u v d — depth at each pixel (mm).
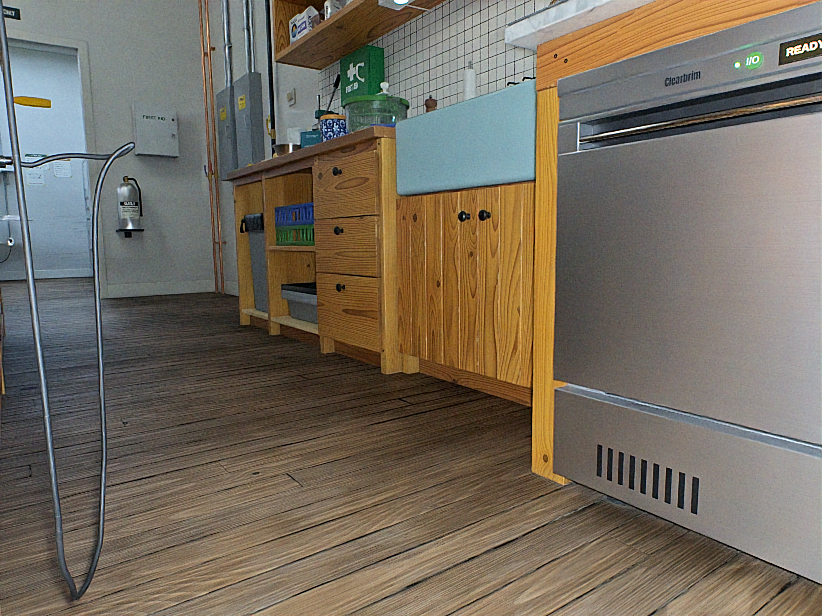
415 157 1933
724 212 803
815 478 744
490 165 1642
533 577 849
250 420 1610
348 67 3125
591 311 1002
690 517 890
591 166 976
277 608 785
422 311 1993
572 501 1091
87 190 8572
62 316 3969
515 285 1616
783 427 764
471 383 1918
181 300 4954
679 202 855
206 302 4763
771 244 757
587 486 1051
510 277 1629
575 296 1028
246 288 3426
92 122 5017
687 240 850
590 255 994
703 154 820
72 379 2124
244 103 4475
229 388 1964
